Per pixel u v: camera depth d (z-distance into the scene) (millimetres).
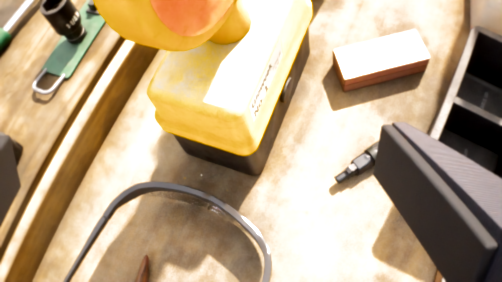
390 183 68
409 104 470
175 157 479
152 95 364
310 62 506
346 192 440
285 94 435
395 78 482
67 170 450
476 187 52
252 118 369
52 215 447
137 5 221
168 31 257
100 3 226
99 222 405
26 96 620
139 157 485
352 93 484
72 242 454
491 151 429
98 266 440
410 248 408
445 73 479
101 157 491
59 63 630
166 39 259
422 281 394
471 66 455
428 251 56
